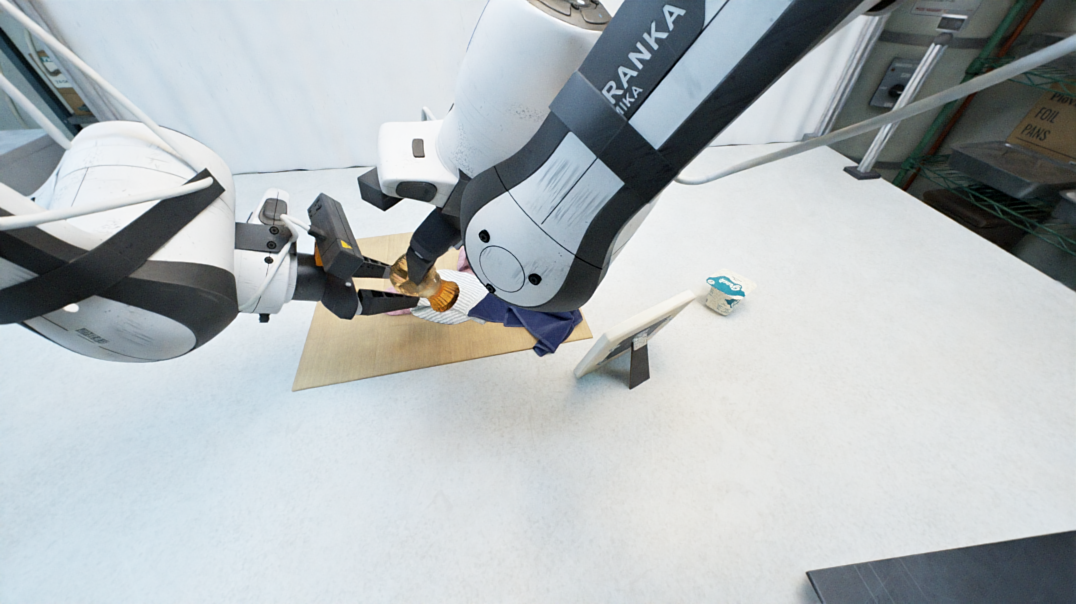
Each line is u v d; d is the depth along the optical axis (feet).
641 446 1.538
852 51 3.262
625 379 1.771
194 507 1.387
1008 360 1.829
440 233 1.234
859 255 2.438
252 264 1.190
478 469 1.477
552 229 0.619
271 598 1.193
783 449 1.523
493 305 2.073
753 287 1.973
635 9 0.440
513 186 0.624
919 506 1.367
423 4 2.733
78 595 1.203
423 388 1.746
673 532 1.315
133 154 0.843
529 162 0.595
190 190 0.844
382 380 1.780
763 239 2.577
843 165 3.390
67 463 1.509
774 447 1.529
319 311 2.096
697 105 0.459
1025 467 1.463
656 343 1.926
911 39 4.798
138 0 2.548
